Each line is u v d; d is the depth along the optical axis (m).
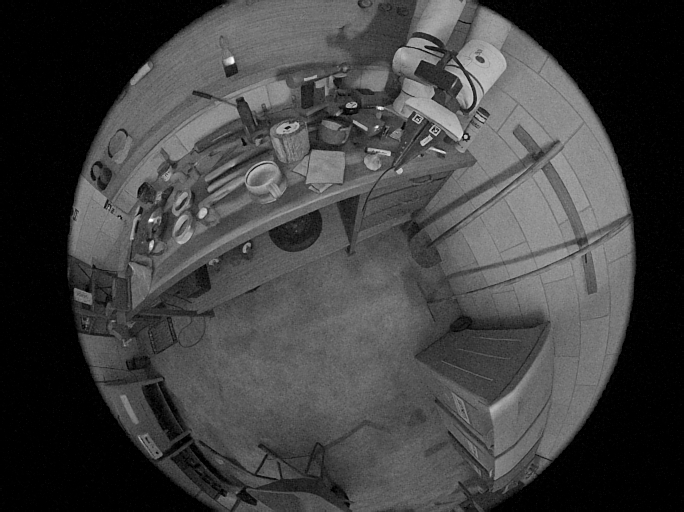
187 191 0.393
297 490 0.307
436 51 0.163
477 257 0.930
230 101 0.415
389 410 1.007
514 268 0.663
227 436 0.741
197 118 0.375
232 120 0.513
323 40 0.299
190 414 0.721
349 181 0.455
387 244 1.384
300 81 0.318
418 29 0.120
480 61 0.093
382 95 0.666
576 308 0.266
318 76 0.339
